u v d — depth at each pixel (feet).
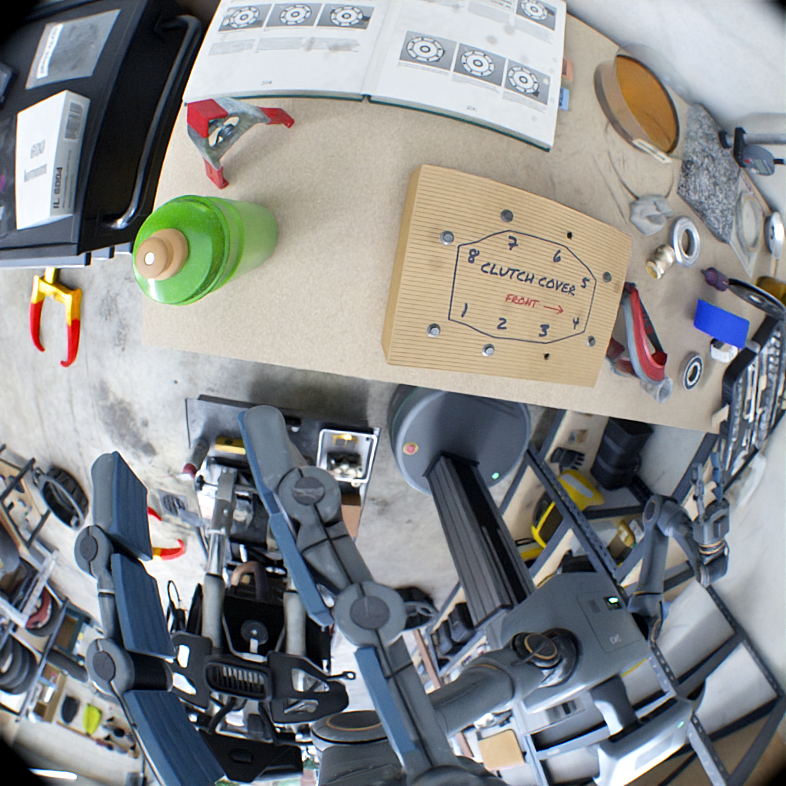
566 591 1.817
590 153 1.071
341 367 1.327
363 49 0.744
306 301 1.199
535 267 1.050
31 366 3.319
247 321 1.189
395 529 5.847
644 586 2.020
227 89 0.724
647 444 5.026
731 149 0.944
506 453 4.383
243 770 0.817
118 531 0.201
